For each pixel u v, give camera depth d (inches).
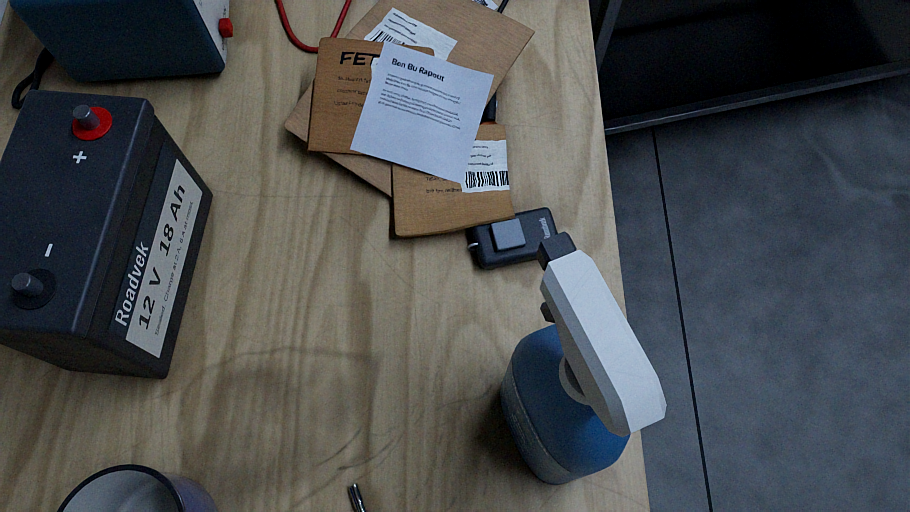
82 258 16.94
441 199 24.00
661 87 60.61
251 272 23.18
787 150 65.98
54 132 18.36
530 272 23.21
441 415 21.33
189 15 22.87
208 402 21.47
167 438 21.04
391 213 24.06
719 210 63.44
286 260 23.35
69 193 17.64
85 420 21.24
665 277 60.84
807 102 68.15
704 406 56.41
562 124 25.52
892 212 63.41
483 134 24.52
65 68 24.82
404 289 22.95
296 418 21.29
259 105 25.81
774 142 66.33
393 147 24.01
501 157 24.60
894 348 58.36
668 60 61.76
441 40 24.93
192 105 25.81
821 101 68.20
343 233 23.75
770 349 58.30
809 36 62.84
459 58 24.75
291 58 26.67
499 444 20.99
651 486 53.96
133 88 26.10
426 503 20.33
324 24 27.33
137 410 21.37
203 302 22.76
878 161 65.53
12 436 21.05
